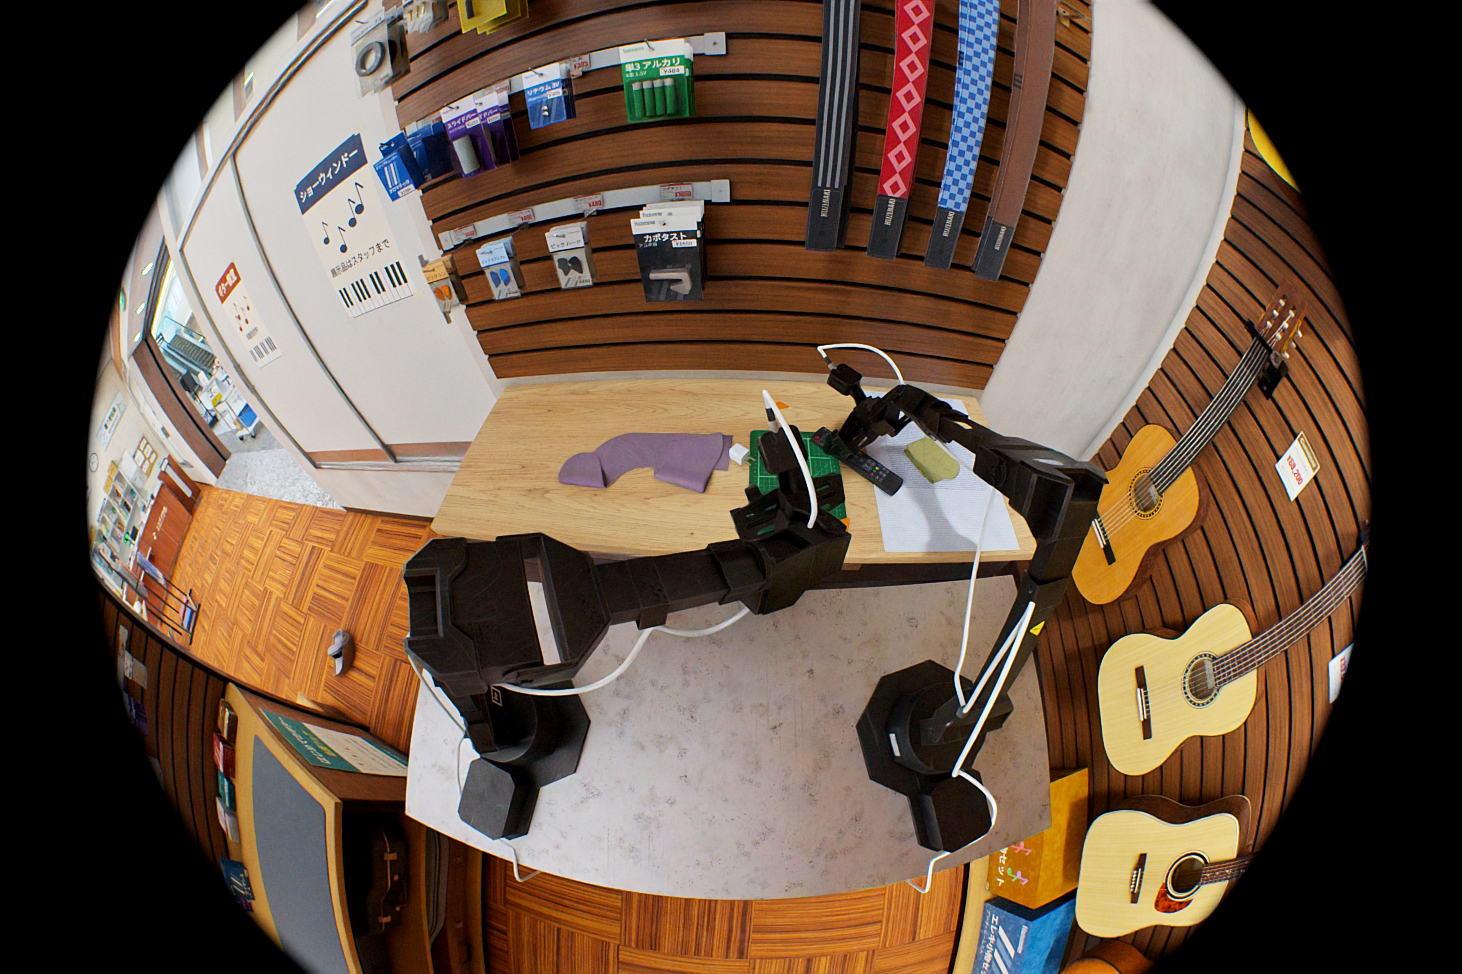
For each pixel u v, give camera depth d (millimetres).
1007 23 164
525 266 634
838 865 347
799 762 444
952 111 347
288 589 1364
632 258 634
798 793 418
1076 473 234
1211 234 247
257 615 1205
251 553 1483
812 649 541
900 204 447
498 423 838
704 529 658
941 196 421
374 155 381
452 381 970
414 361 896
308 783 321
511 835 353
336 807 321
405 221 546
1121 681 527
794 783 427
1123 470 630
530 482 727
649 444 773
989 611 552
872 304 681
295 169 285
